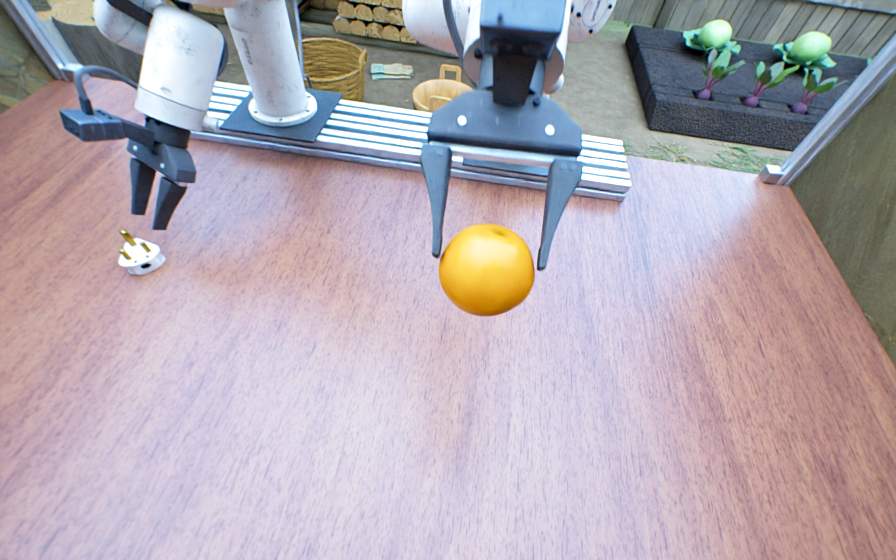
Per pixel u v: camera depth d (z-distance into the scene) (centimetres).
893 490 48.9
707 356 58.2
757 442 51.1
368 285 60.8
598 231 72.1
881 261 64.0
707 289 66.0
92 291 56.2
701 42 259.9
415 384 52.0
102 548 39.2
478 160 74.2
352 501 43.4
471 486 45.3
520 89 26.0
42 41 80.4
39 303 54.4
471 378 53.1
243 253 62.4
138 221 64.6
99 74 176.0
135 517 40.9
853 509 47.2
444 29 35.2
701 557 43.0
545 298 62.1
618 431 50.5
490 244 26.4
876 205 66.1
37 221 62.9
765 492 47.5
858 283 67.2
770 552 43.8
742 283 67.4
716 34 251.9
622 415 51.8
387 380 52.0
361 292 59.9
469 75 31.4
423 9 34.0
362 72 187.3
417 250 65.8
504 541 42.4
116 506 41.4
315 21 277.4
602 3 50.7
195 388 49.3
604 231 72.3
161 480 43.1
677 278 66.9
